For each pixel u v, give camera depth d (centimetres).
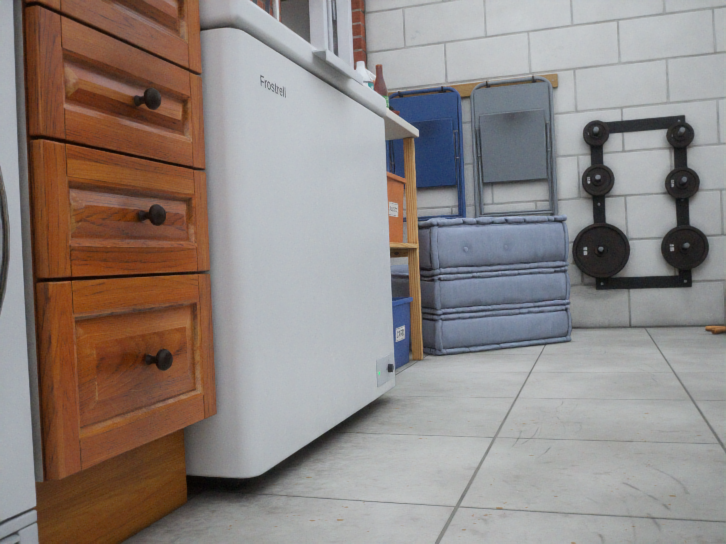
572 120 375.0
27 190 83.0
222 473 120.1
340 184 163.7
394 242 266.7
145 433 99.3
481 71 388.9
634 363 250.3
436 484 125.1
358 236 174.7
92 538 97.7
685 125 354.7
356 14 401.6
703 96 355.3
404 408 191.3
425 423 172.6
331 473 134.5
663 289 363.4
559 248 317.1
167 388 105.8
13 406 79.3
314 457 146.2
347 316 164.9
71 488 94.2
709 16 353.4
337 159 162.3
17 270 80.6
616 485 120.0
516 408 185.0
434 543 99.2
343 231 164.4
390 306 199.4
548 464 134.1
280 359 129.5
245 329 119.1
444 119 387.3
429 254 291.7
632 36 364.8
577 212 375.5
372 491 122.8
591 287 374.2
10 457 78.6
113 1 97.2
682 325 361.1
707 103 354.9
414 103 395.0
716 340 302.2
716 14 352.4
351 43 399.8
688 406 177.7
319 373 147.2
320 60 153.1
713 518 102.9
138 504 107.8
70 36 87.5
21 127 83.1
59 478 83.1
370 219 184.6
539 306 313.9
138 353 98.8
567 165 376.4
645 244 365.6
